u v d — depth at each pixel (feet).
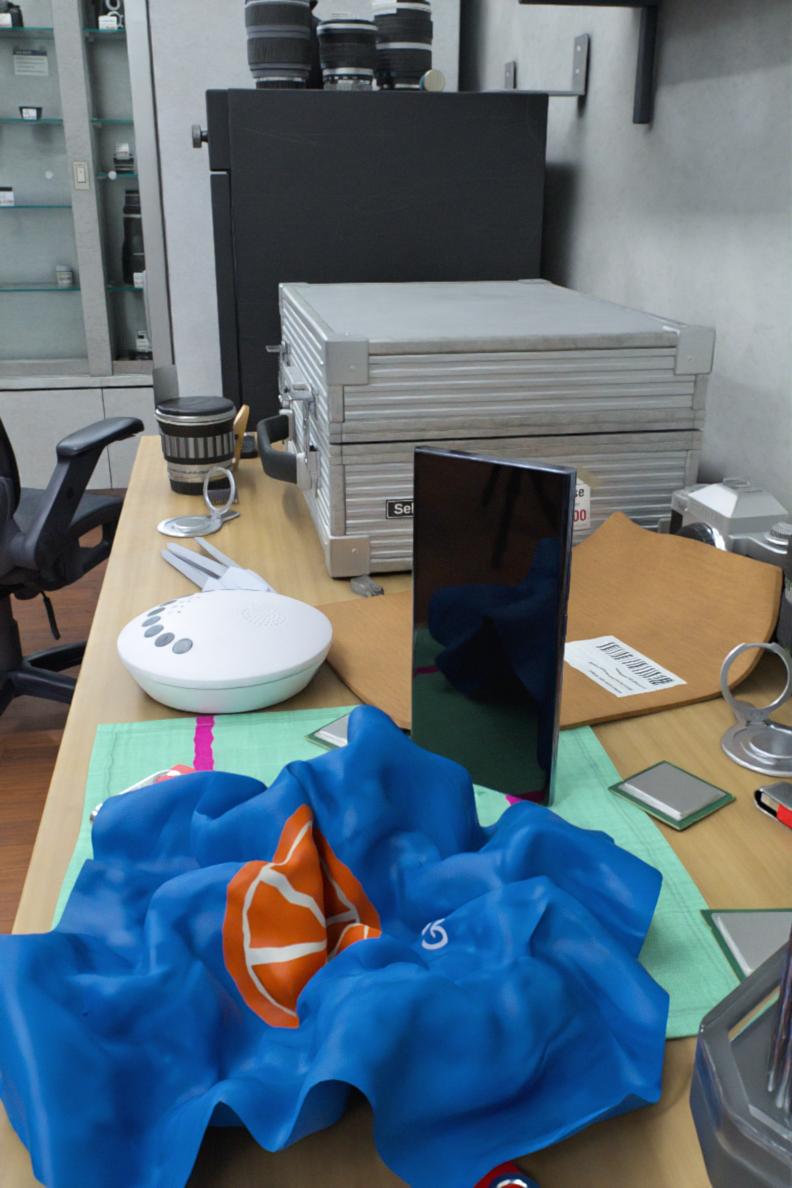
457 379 2.415
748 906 1.414
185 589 2.492
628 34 3.653
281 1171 1.035
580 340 2.428
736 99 2.936
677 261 3.369
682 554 2.270
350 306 2.960
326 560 2.586
